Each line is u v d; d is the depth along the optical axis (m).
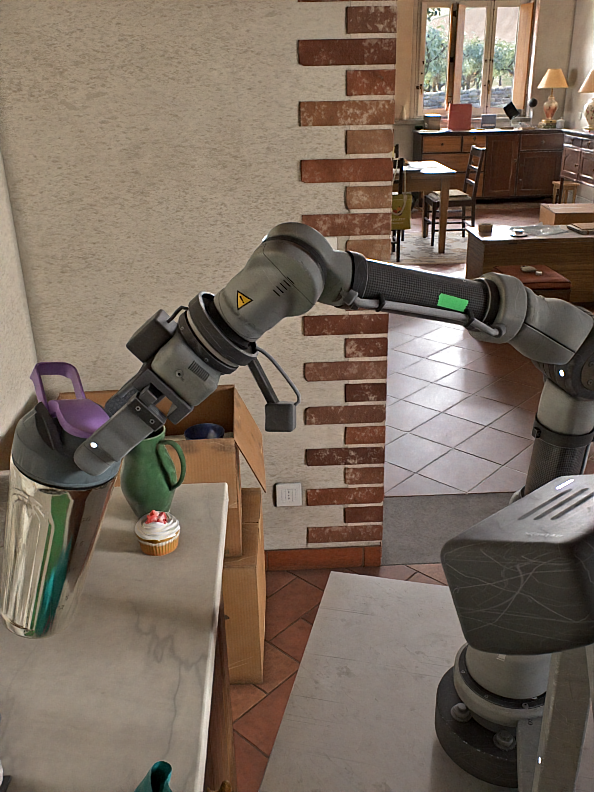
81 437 0.604
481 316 0.632
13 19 1.844
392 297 0.598
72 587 0.684
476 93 29.116
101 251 2.080
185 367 0.566
